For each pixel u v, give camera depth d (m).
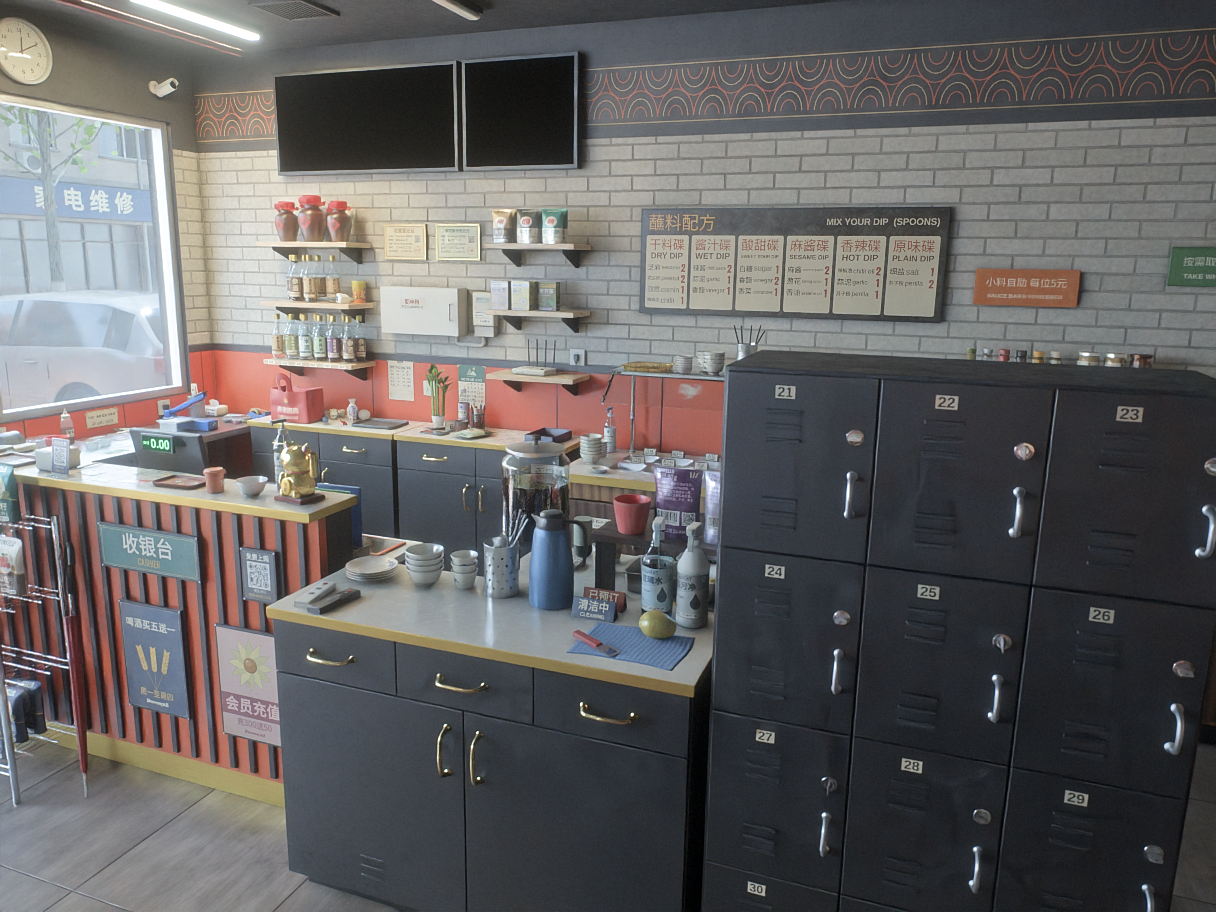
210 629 2.950
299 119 5.039
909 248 4.056
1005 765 1.800
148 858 2.740
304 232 5.024
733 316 4.429
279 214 5.073
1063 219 3.843
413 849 2.387
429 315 4.922
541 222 4.540
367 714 2.356
